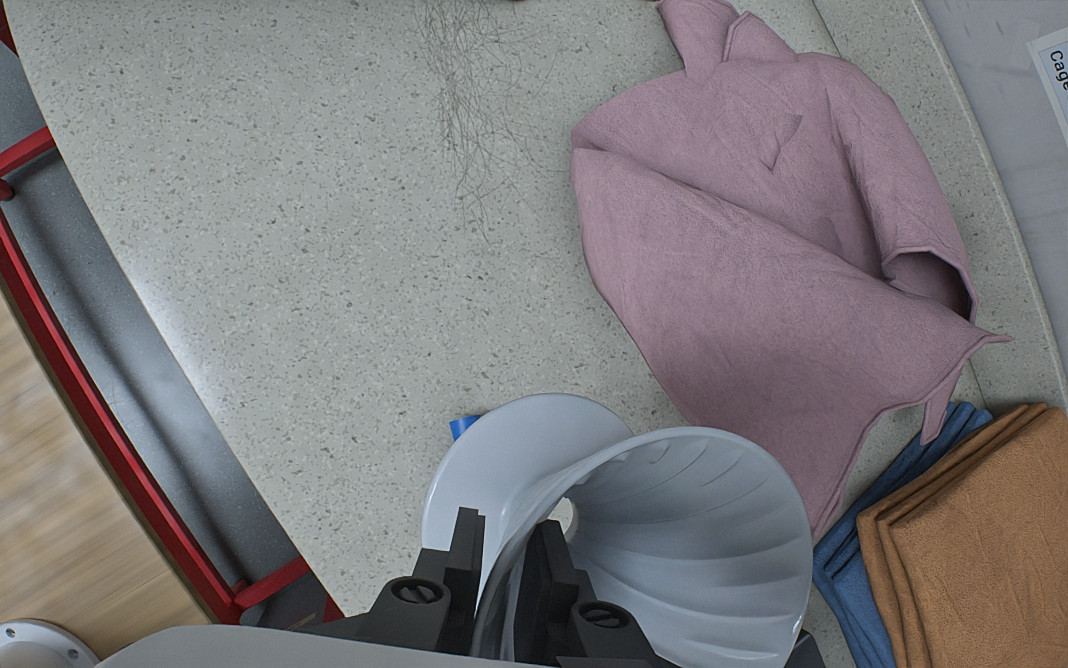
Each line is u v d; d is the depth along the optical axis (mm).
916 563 429
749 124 434
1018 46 412
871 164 404
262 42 394
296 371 401
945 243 382
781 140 434
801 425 418
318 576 404
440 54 433
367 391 415
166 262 375
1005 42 422
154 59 371
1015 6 396
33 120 1062
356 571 411
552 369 458
